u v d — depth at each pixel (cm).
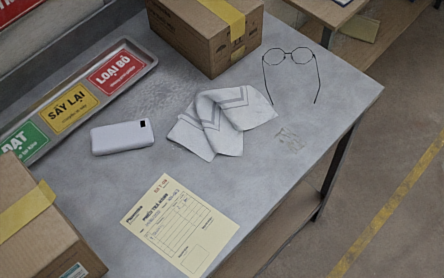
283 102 111.4
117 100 112.4
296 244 179.6
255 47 119.8
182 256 91.4
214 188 99.5
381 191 191.2
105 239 93.5
